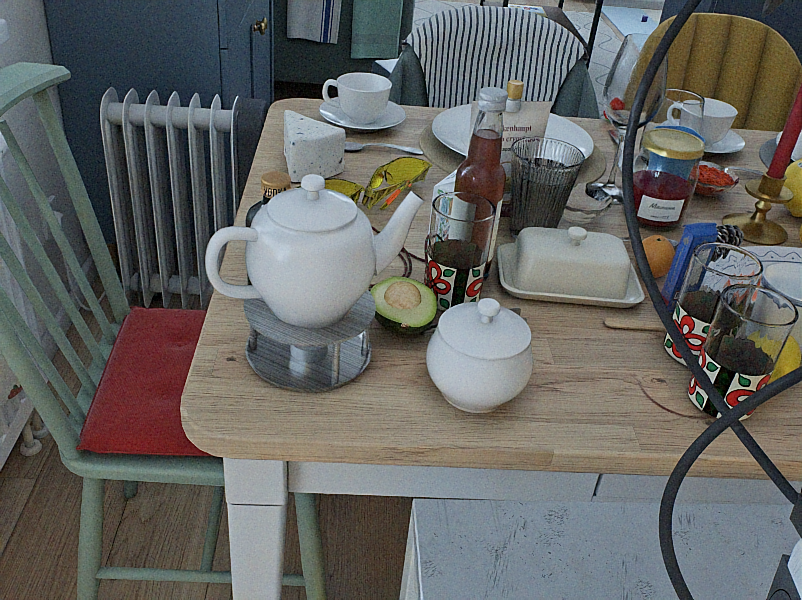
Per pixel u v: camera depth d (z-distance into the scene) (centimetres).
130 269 195.1
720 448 73.7
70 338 196.8
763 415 78.2
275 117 131.0
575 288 91.5
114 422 107.6
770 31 178.3
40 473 160.6
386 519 158.1
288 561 148.0
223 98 188.8
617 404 77.7
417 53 159.6
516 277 92.4
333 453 71.0
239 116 169.4
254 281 70.9
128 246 191.6
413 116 136.5
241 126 169.2
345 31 317.3
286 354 79.5
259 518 80.3
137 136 176.5
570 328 87.8
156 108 172.2
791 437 75.8
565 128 131.5
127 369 117.0
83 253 211.5
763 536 65.1
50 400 99.4
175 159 175.3
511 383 71.5
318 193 70.0
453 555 61.0
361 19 311.9
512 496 82.0
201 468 106.0
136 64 183.6
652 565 61.7
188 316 129.0
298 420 72.2
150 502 156.8
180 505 156.8
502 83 167.8
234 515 79.9
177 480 105.8
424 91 165.3
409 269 94.6
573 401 77.6
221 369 77.2
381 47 319.8
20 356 94.1
